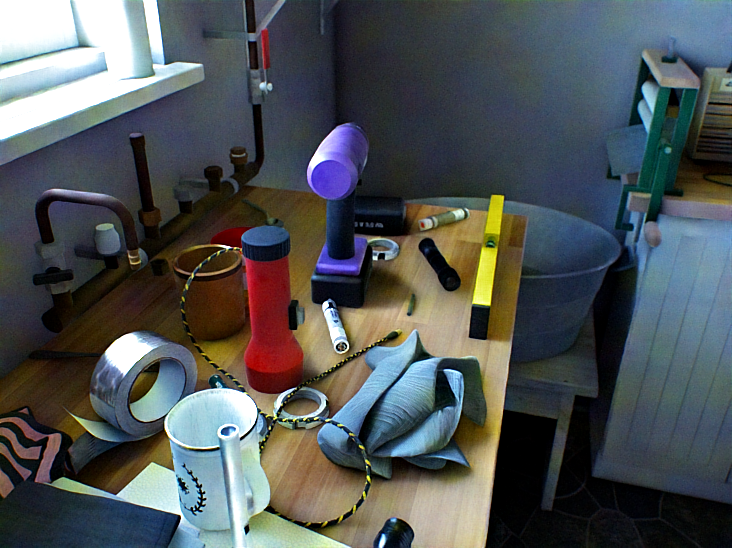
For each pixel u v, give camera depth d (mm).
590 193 1747
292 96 1500
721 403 1529
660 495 1741
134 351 625
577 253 1678
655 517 1676
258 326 697
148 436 657
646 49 1510
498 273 979
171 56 996
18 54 851
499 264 1005
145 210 833
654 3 1507
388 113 1795
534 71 1644
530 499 1726
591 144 1689
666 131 1291
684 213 1314
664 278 1428
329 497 593
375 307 889
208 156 1151
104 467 623
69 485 580
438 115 1761
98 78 892
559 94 1653
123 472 618
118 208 620
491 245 964
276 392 722
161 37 963
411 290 931
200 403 564
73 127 734
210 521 543
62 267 680
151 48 974
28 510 550
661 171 1271
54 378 745
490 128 1739
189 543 522
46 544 521
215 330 804
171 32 987
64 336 821
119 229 926
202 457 509
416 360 766
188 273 767
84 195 625
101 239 751
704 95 1462
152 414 666
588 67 1606
